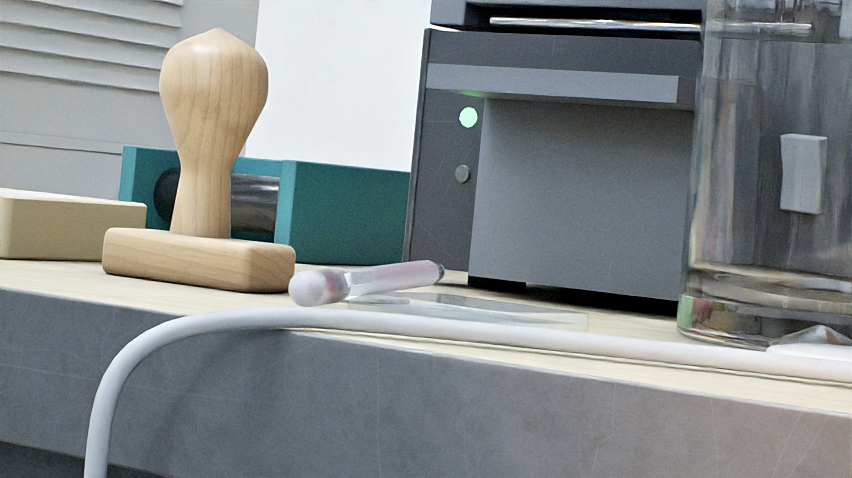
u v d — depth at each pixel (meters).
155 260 0.562
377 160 1.277
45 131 0.897
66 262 0.618
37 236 0.611
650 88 0.586
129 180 0.811
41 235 0.612
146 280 0.564
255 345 0.438
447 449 0.409
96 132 0.924
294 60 1.318
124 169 0.813
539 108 0.648
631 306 0.674
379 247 0.802
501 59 0.680
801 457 0.365
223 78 0.554
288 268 0.561
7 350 0.482
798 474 0.365
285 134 1.320
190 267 0.556
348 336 0.431
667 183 0.620
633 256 0.626
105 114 0.928
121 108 0.936
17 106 0.881
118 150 0.936
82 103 0.915
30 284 0.501
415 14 1.264
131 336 0.459
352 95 1.290
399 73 1.270
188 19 0.970
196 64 0.554
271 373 0.435
